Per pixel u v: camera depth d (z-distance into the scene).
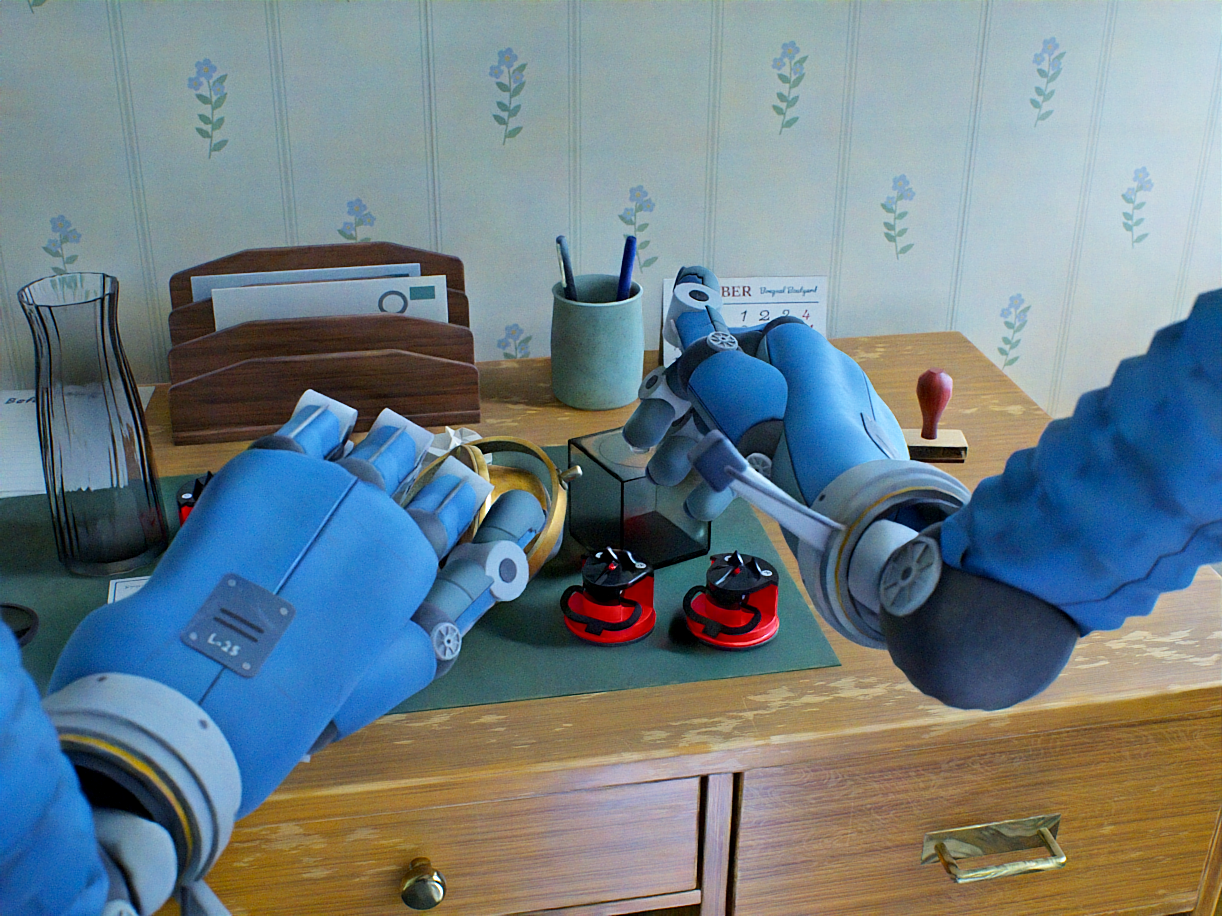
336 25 1.250
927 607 0.575
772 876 0.944
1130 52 1.409
